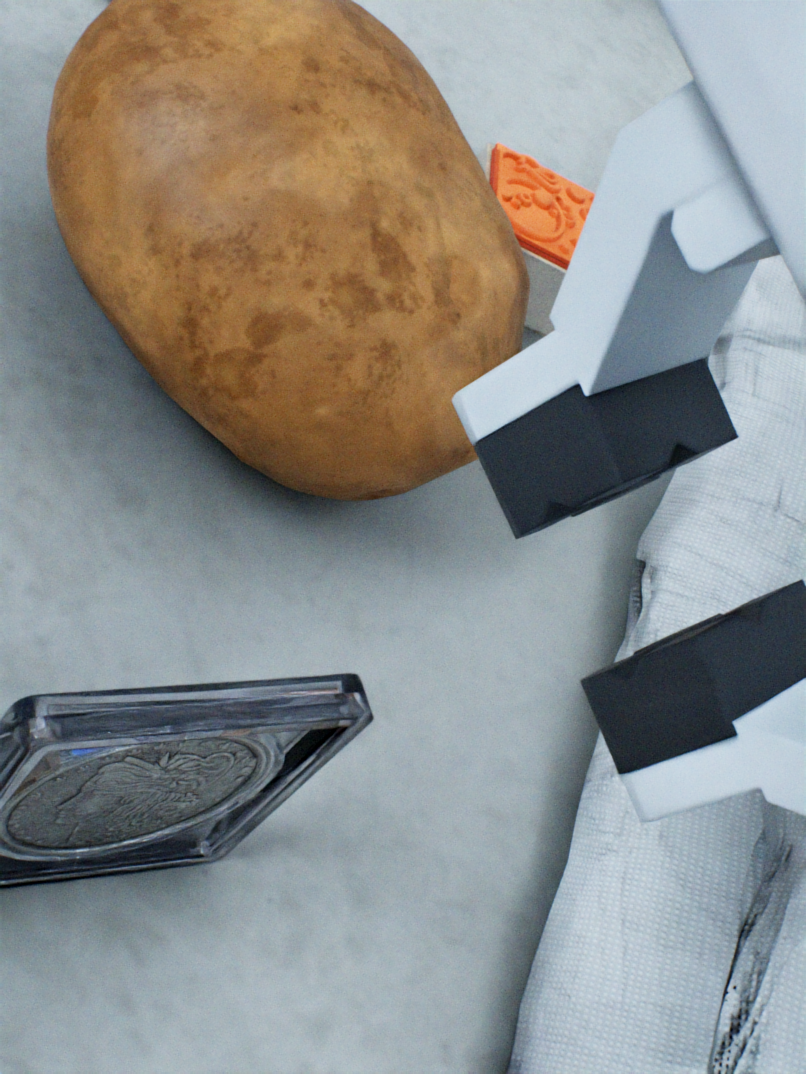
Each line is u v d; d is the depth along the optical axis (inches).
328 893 10.88
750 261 5.58
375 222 10.93
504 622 12.98
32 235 12.61
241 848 10.73
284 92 10.88
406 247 11.02
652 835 11.61
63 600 11.04
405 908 11.12
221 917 10.38
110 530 11.54
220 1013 10.02
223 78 10.86
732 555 13.25
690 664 5.97
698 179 5.34
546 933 11.19
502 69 17.18
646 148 5.45
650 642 12.86
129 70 10.91
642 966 10.86
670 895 11.21
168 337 11.03
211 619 11.58
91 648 10.95
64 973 9.64
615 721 6.29
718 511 13.54
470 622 12.80
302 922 10.66
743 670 6.04
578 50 18.20
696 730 6.03
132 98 10.86
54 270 12.53
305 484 11.58
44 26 13.95
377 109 11.19
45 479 11.48
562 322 5.96
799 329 15.04
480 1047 10.82
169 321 10.95
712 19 4.80
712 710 5.95
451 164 11.56
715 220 5.34
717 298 6.18
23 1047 9.25
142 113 10.83
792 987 9.95
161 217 10.77
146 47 10.93
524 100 17.07
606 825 11.72
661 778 6.20
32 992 9.47
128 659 11.06
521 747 12.39
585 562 13.80
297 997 10.35
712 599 13.05
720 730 5.95
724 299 6.22
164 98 10.82
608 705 6.30
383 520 12.90
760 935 10.26
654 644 6.65
